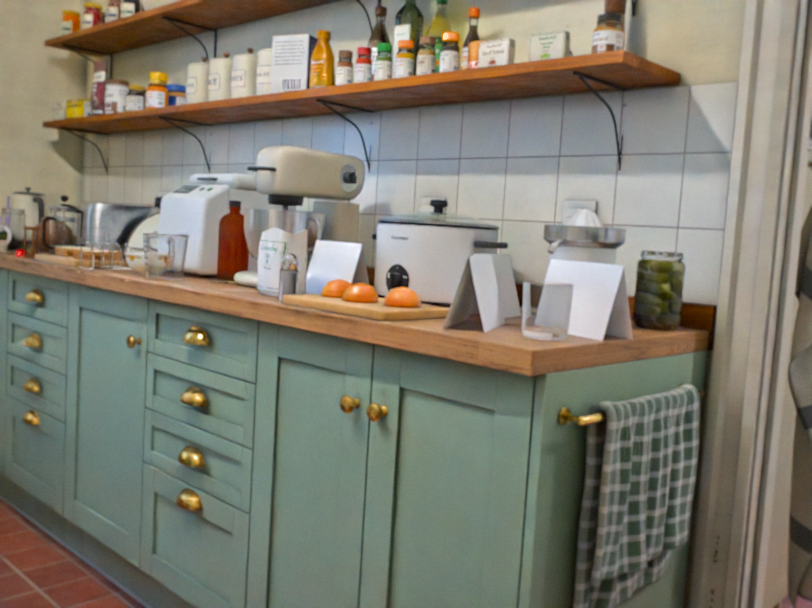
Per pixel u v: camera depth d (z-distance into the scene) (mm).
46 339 2516
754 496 1589
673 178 1673
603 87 1750
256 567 1740
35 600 2217
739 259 1572
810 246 1845
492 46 1788
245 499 1764
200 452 1904
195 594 1916
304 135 2514
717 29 1611
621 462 1286
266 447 1707
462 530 1342
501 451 1272
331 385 1568
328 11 2434
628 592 1404
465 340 1267
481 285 1387
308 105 2279
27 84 3409
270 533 1709
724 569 1605
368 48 2062
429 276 1725
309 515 1623
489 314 1401
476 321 1515
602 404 1262
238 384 1775
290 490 1665
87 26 3142
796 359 1847
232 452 1796
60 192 3554
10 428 2719
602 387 1332
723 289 1584
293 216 1931
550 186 1884
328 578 1585
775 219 1535
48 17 3442
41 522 2715
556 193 1873
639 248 1730
